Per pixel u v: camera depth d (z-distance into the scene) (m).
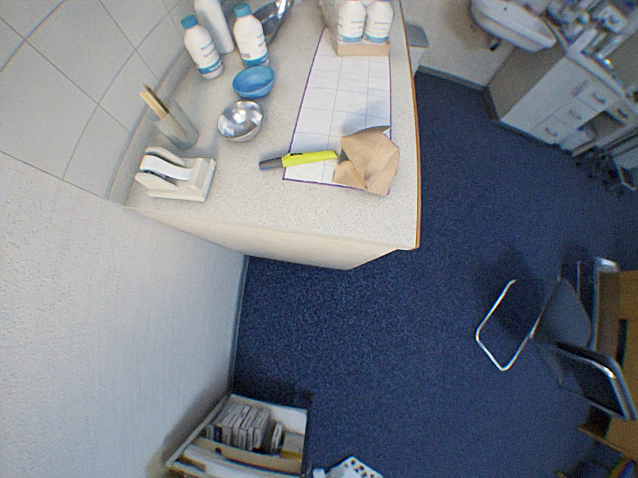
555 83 0.817
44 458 0.130
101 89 0.234
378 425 1.052
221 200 0.360
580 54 0.604
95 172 0.275
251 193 0.361
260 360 1.135
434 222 1.281
